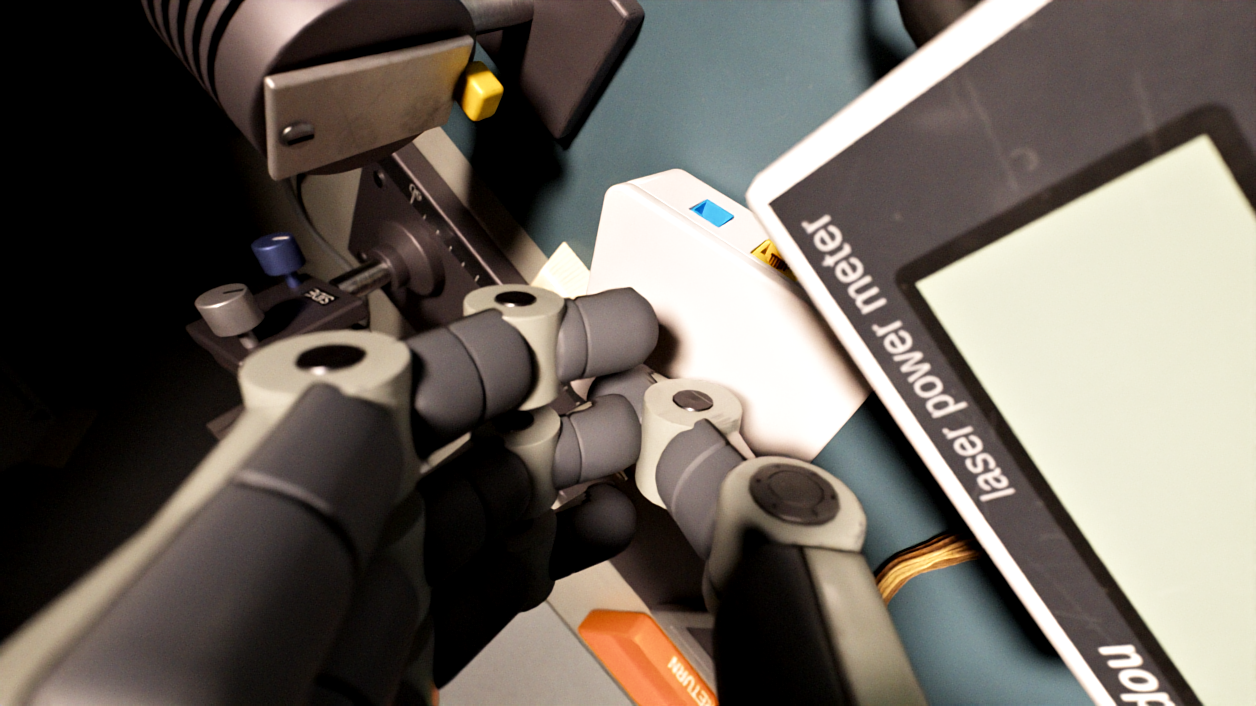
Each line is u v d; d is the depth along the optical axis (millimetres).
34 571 390
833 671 76
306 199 390
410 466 93
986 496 106
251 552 53
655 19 167
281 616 52
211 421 424
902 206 92
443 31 139
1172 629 102
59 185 476
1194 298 80
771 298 155
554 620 551
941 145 86
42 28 361
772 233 104
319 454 67
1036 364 93
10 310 432
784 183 98
